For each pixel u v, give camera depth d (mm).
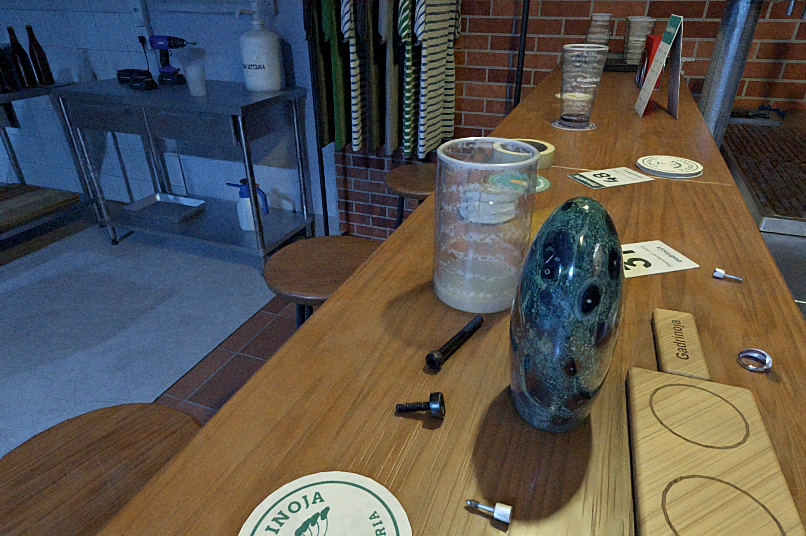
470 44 2313
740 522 268
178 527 279
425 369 392
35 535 641
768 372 390
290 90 2598
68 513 667
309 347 416
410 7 1934
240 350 2164
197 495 296
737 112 1777
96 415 815
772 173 1230
